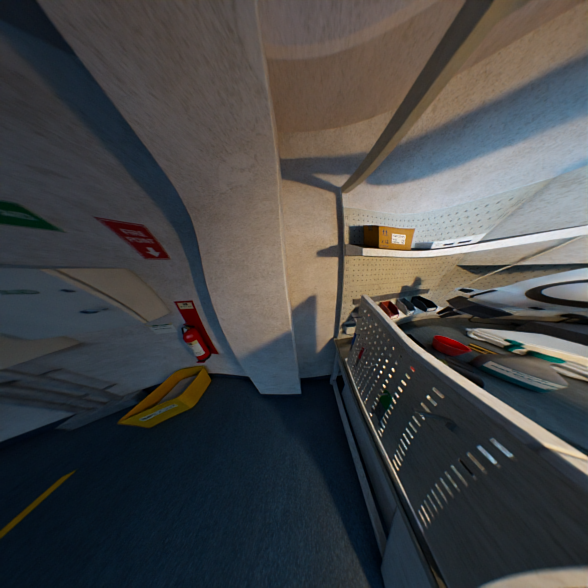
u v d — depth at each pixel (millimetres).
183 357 1267
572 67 675
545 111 706
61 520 1032
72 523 1009
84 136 630
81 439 1294
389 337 391
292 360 937
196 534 846
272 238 608
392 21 472
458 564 346
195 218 524
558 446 198
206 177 469
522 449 207
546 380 675
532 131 723
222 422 1086
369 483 862
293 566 766
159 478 994
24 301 760
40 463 1263
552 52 652
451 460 279
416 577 495
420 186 733
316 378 1481
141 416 1096
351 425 1005
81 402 1279
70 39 412
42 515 1072
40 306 774
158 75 412
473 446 243
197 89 413
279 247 627
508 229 798
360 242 817
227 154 447
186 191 485
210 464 958
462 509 296
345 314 1025
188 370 1325
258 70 403
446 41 276
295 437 964
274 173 479
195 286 921
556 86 685
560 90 691
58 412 1348
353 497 835
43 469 1230
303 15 451
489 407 213
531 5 574
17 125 638
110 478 1074
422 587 481
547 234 626
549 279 524
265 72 407
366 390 519
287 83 495
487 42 590
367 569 764
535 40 635
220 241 587
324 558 769
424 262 891
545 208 753
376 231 613
